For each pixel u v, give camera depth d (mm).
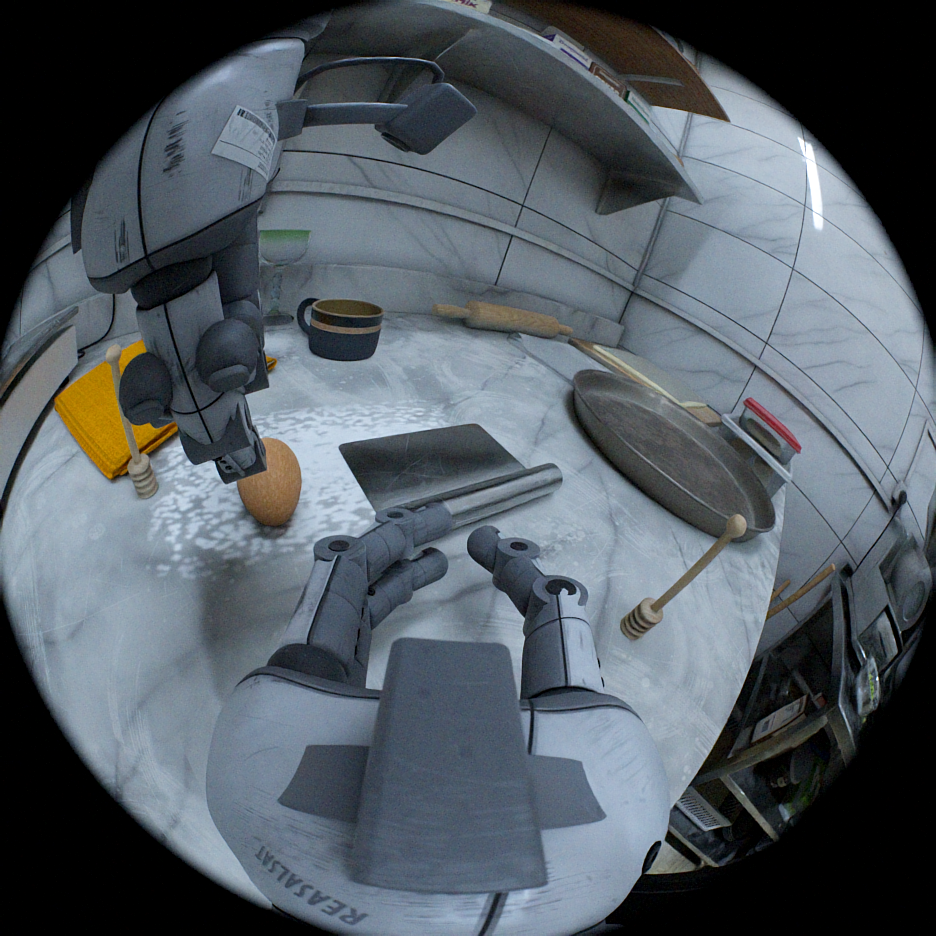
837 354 468
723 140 438
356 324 364
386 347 463
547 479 271
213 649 116
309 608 75
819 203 263
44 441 119
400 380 389
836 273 360
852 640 255
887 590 215
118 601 101
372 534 116
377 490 238
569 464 347
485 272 719
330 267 497
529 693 71
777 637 703
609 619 204
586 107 316
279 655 55
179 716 79
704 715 146
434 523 142
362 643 96
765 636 747
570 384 563
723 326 794
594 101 281
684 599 234
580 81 224
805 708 297
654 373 819
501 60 210
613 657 180
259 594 151
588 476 340
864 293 281
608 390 591
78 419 150
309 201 413
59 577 75
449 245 625
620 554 259
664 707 152
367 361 408
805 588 500
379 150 398
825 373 526
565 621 91
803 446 640
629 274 966
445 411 358
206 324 53
